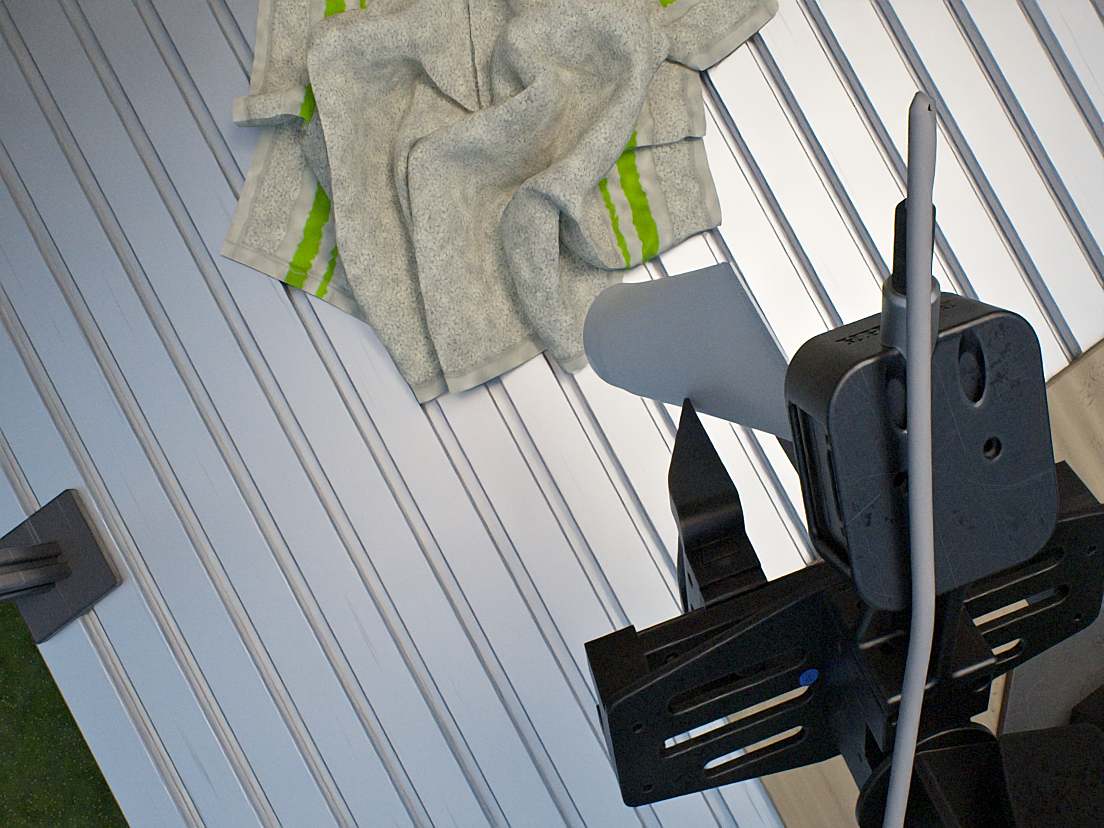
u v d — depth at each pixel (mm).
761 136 683
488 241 673
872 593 219
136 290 678
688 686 281
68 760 1379
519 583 683
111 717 667
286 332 676
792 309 679
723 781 309
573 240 633
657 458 675
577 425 675
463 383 642
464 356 643
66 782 1378
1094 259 690
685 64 668
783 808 655
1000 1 687
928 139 185
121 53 682
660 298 366
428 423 675
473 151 626
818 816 655
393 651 669
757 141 682
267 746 667
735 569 305
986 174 683
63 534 659
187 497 672
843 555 229
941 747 263
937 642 239
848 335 225
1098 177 683
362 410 687
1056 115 684
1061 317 680
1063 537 290
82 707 667
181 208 691
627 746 288
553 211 617
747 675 310
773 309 679
